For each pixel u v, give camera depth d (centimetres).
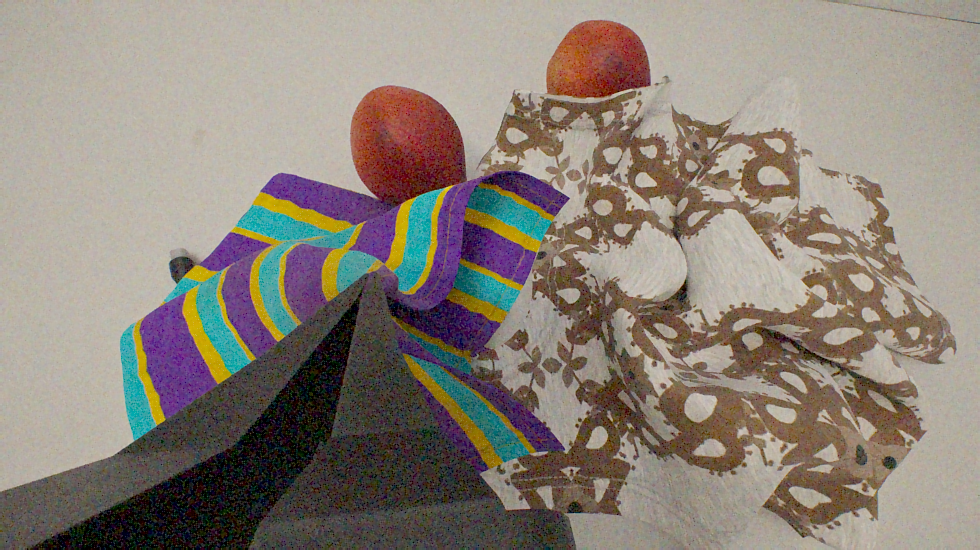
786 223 22.3
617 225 19.3
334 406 7.6
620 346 15.4
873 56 31.0
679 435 14.0
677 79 28.1
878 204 24.5
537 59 27.7
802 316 14.7
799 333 15.7
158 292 19.1
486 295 19.6
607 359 18.4
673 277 15.8
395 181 17.0
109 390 17.2
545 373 18.8
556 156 23.4
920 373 20.7
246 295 14.5
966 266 23.7
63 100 23.0
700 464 13.8
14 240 19.5
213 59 25.2
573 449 17.4
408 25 27.9
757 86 28.5
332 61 26.0
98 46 24.9
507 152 23.7
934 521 17.9
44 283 18.8
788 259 17.6
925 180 26.2
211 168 22.1
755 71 29.1
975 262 23.9
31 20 25.2
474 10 29.2
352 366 6.2
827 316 14.6
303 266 12.6
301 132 23.5
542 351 19.2
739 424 13.1
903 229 24.4
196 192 21.4
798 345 19.2
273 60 25.6
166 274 19.5
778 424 13.1
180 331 16.1
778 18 31.9
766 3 32.6
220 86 24.4
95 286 19.0
